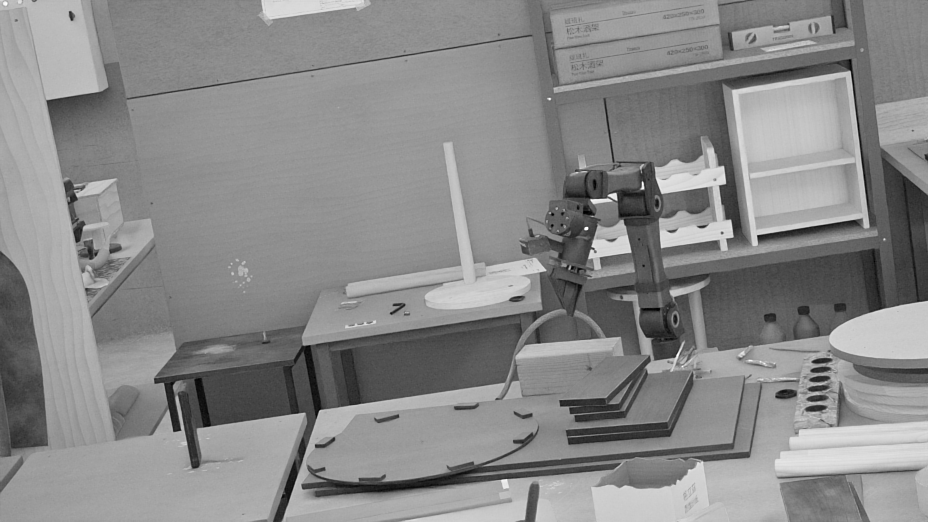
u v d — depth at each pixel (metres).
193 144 6.036
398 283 5.898
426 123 6.003
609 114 5.982
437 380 6.164
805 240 5.692
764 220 5.832
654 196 4.358
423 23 5.943
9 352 5.478
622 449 3.645
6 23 5.296
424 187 6.043
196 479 3.979
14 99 5.337
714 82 5.955
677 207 6.034
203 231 6.089
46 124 5.348
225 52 5.977
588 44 5.619
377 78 5.980
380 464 3.773
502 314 5.484
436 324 5.495
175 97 6.008
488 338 6.132
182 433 4.337
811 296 6.078
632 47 5.606
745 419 3.745
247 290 6.123
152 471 4.086
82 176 8.712
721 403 3.828
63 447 5.529
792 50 5.575
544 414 3.946
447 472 3.658
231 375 6.179
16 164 5.372
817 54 5.574
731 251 5.706
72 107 8.652
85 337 5.464
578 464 3.639
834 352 3.660
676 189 5.698
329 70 5.979
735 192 6.020
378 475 3.679
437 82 5.977
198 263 6.110
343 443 3.951
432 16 5.938
